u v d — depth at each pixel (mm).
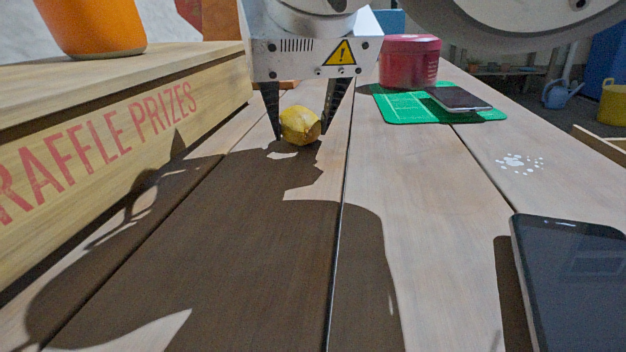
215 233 220
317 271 186
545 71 3105
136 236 219
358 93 584
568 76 3416
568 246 174
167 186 282
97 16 293
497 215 233
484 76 3509
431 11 96
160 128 287
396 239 211
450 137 376
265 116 466
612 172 290
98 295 173
